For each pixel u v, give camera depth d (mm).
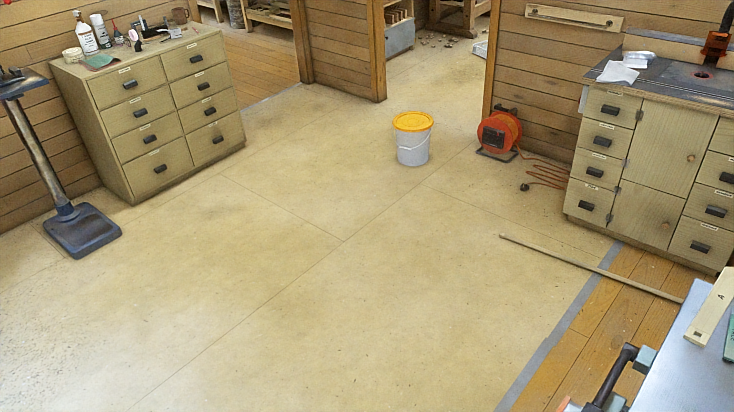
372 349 2344
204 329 2503
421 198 3237
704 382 1172
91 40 3077
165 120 3274
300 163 3664
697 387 1163
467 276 2671
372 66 4168
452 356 2286
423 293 2597
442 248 2855
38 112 3128
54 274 2892
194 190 3477
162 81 3163
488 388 2149
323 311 2545
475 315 2462
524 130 3529
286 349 2376
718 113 2117
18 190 3203
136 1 3326
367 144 3815
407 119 3475
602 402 1113
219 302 2639
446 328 2412
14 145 3094
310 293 2648
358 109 4282
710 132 2190
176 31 3232
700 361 1216
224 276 2790
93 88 2869
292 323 2497
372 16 3912
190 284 2758
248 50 5584
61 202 3147
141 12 3375
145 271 2863
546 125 3397
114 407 2192
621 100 2373
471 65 4862
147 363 2364
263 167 3653
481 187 3289
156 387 2258
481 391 2140
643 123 2358
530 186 3263
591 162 2628
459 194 3245
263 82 4862
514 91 3431
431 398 2129
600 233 2868
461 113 4107
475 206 3137
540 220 2991
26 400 2248
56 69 3014
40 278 2873
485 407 2082
